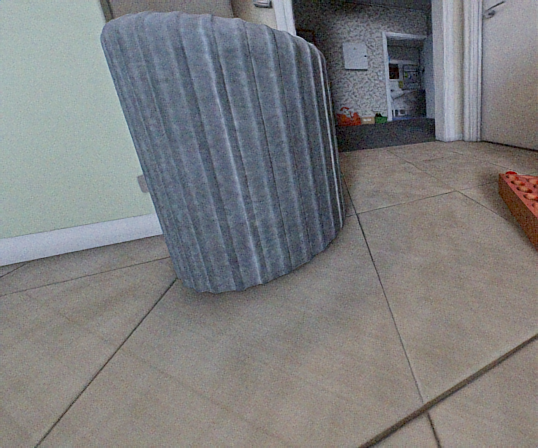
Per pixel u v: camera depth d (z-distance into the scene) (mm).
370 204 474
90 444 141
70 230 346
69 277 295
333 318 219
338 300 239
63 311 242
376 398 157
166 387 169
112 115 299
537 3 807
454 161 799
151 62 196
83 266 316
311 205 297
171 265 309
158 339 207
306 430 143
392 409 151
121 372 181
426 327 206
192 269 244
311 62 292
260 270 255
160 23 193
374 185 589
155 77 199
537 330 199
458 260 292
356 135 1719
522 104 923
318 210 306
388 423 145
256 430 144
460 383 164
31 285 284
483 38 1081
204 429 146
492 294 238
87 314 237
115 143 305
